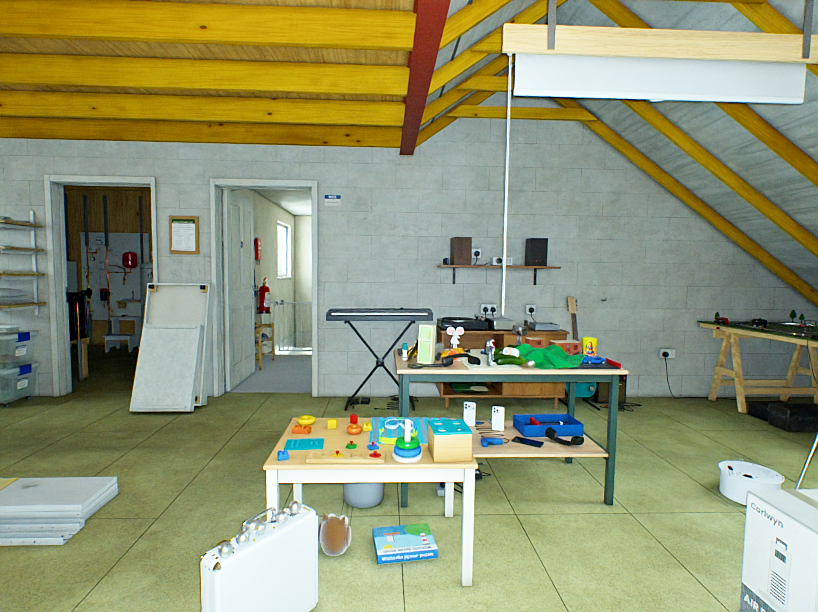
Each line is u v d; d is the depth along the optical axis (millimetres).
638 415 3948
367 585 1773
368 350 4390
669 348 4517
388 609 1649
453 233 4340
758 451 3175
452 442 1744
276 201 7037
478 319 4264
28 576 1799
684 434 3494
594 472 2806
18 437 3255
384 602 1683
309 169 4238
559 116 4031
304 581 1589
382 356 4400
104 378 5011
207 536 2083
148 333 3975
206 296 4144
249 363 5173
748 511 1617
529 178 4332
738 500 2451
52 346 4245
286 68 2783
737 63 1757
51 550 1965
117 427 3484
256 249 6166
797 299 4536
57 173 4145
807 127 2786
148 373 3881
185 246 4228
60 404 4046
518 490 2562
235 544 1416
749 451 3173
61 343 4295
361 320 3944
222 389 4438
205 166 4196
